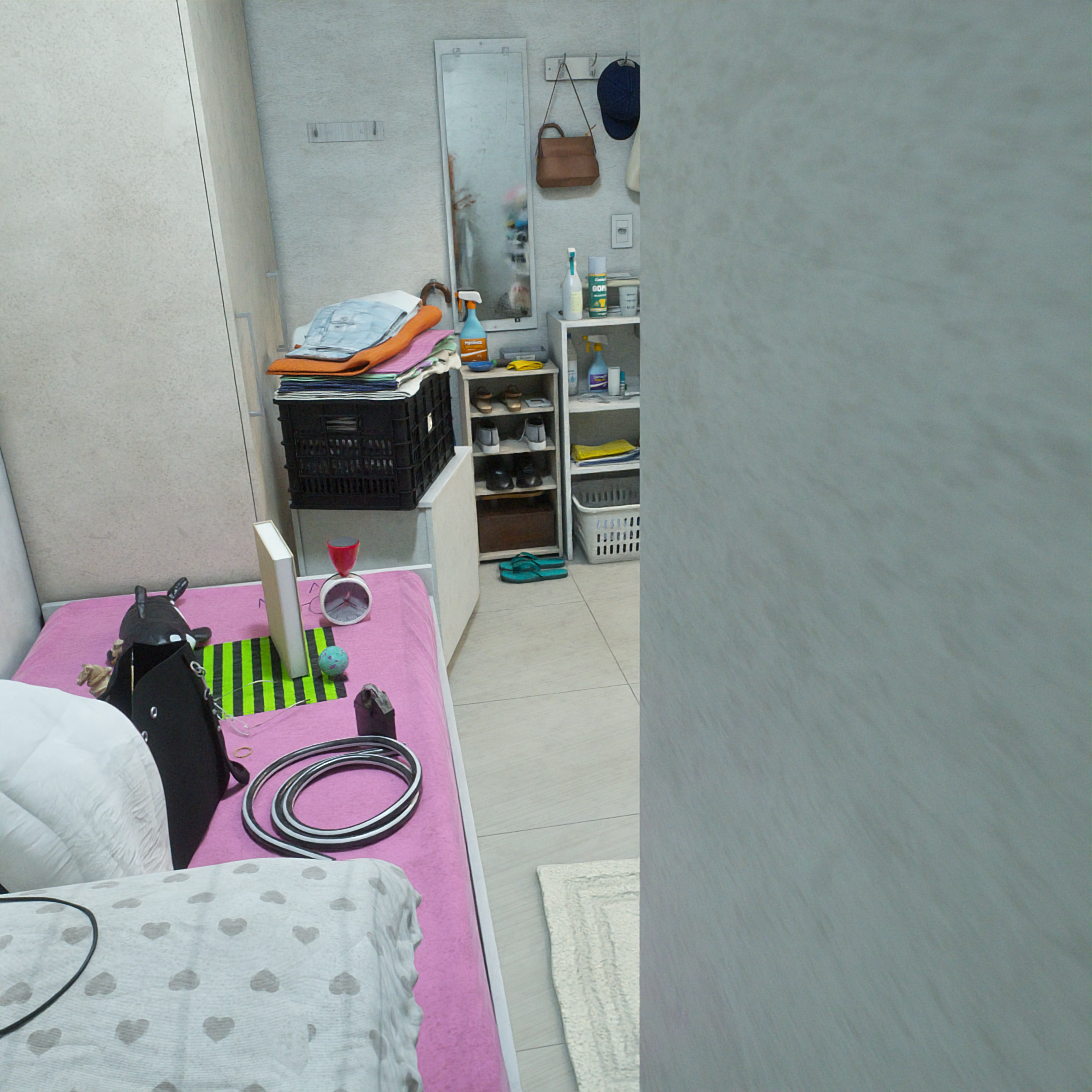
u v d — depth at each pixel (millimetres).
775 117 238
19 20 1995
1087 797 151
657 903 442
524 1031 1774
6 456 2296
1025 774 166
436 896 1390
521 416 3882
